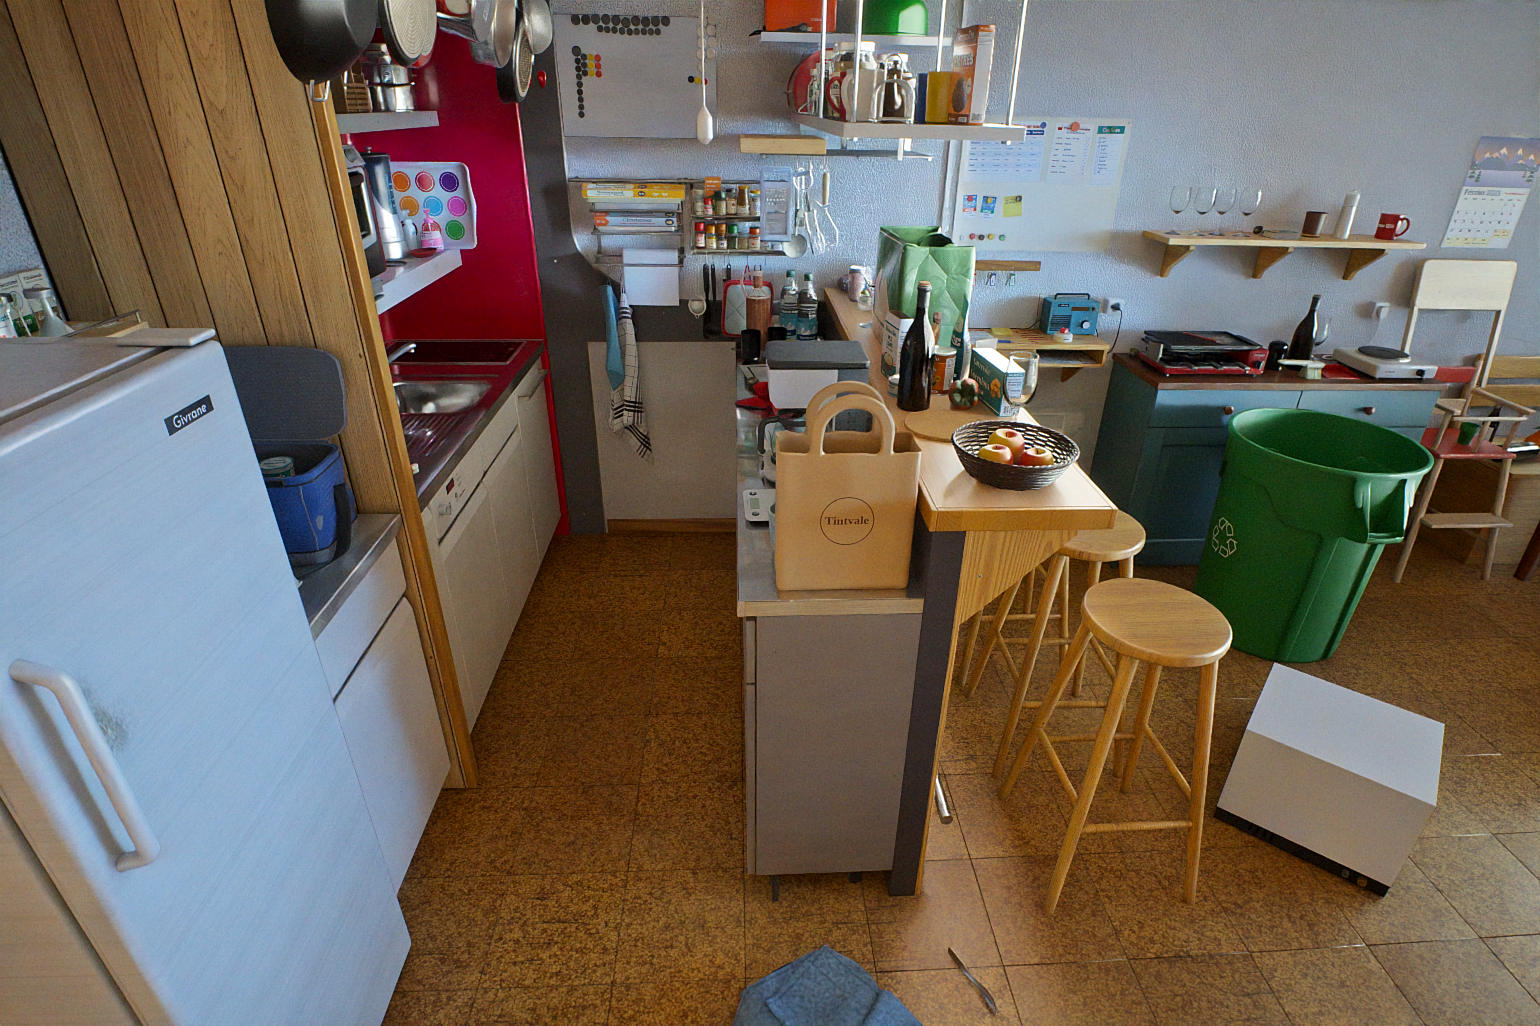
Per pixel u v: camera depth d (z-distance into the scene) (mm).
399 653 1901
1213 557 2972
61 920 951
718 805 2260
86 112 1457
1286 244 3015
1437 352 3494
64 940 967
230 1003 1166
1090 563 2379
